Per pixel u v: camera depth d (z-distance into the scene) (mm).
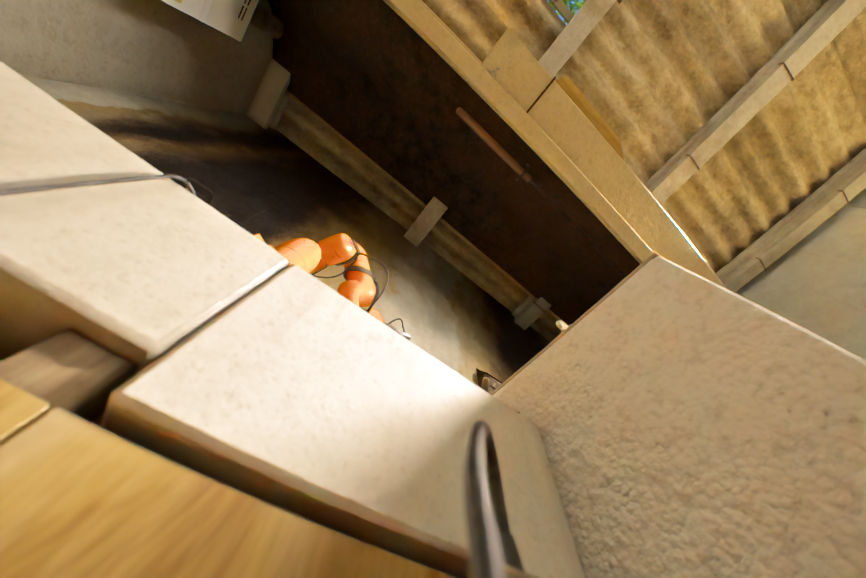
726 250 2385
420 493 286
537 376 652
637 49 1764
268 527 200
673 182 1938
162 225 307
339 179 2054
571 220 1279
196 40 1170
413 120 1508
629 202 1207
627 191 1187
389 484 271
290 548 200
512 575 155
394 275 1512
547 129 1093
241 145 1406
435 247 2354
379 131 1731
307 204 1424
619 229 1231
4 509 132
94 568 139
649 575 307
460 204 1925
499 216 1867
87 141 316
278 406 255
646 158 2047
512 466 415
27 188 220
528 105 1059
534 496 399
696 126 1948
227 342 265
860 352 1625
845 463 241
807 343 312
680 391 396
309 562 201
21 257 199
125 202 295
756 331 361
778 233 2227
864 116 1942
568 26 1551
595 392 507
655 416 403
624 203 1209
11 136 256
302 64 1580
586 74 1806
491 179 1541
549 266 2036
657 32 1736
